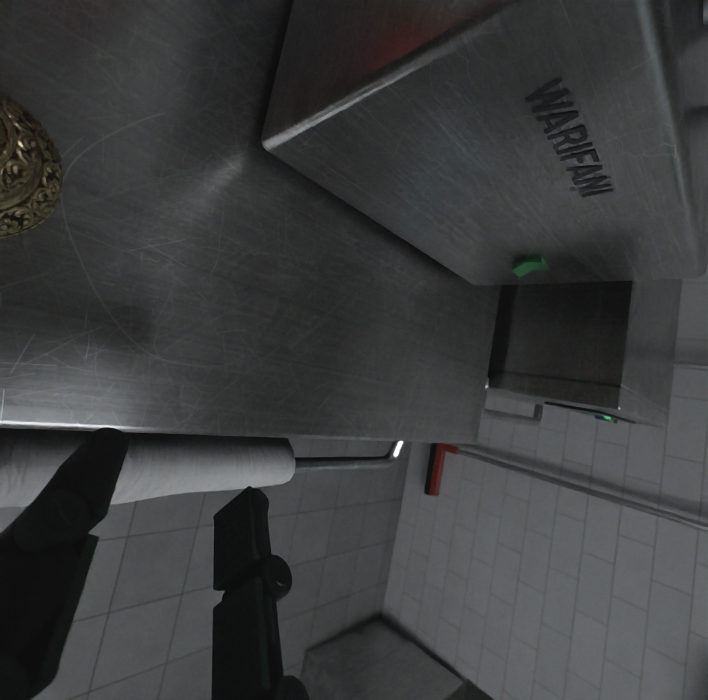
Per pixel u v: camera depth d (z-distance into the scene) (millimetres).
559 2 136
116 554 1044
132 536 1070
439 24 164
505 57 162
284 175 302
